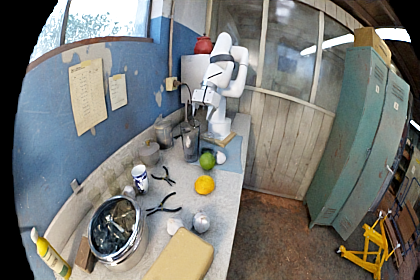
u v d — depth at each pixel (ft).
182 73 2.572
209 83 1.685
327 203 3.466
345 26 1.784
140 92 1.719
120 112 1.418
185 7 1.981
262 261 3.399
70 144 0.699
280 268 3.187
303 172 4.700
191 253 0.782
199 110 4.134
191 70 2.507
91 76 0.779
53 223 0.382
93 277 0.504
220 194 1.521
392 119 1.256
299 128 4.014
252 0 3.843
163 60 2.031
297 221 4.521
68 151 0.679
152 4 1.354
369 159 2.290
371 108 1.767
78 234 0.696
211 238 1.100
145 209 1.219
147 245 0.937
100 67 0.862
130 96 1.533
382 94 1.389
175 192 1.440
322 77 9.462
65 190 0.644
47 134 0.349
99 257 0.537
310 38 5.688
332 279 2.509
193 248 0.811
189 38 2.633
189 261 0.737
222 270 0.889
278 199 5.409
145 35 1.632
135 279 0.683
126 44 1.120
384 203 4.663
